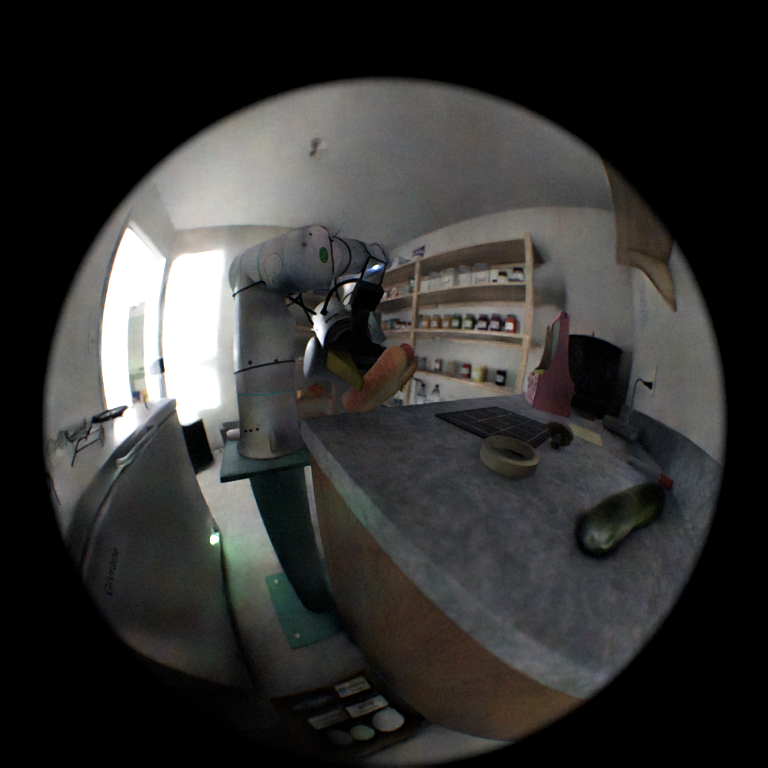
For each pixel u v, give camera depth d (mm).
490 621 64
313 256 241
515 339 1016
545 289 922
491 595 74
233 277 255
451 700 79
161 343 1077
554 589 66
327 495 242
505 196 703
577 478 176
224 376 1620
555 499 145
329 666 390
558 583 68
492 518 131
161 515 327
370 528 156
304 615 590
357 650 481
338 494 205
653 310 202
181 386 1351
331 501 232
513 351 1246
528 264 740
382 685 330
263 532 995
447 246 1444
